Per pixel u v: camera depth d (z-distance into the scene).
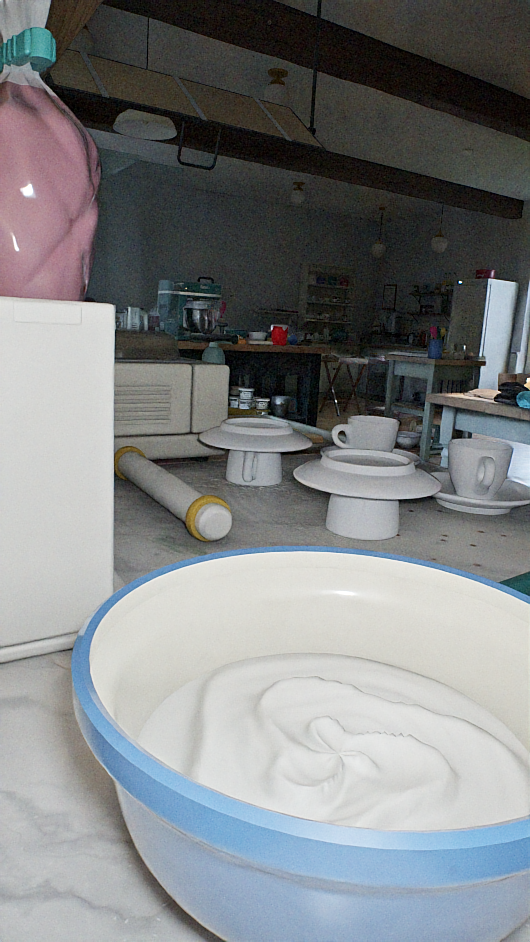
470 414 2.865
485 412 2.706
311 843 0.106
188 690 0.216
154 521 0.515
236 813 0.110
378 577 0.245
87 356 0.281
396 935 0.120
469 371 5.137
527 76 4.433
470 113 4.635
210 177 8.207
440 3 3.527
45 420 0.277
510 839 0.108
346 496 0.501
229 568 0.237
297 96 5.141
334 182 8.085
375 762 0.187
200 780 0.168
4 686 0.274
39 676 0.283
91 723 0.134
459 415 2.920
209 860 0.124
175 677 0.214
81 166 0.283
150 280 8.858
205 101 3.268
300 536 0.499
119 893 0.177
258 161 6.398
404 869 0.106
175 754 0.186
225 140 6.064
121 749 0.125
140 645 0.198
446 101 4.435
